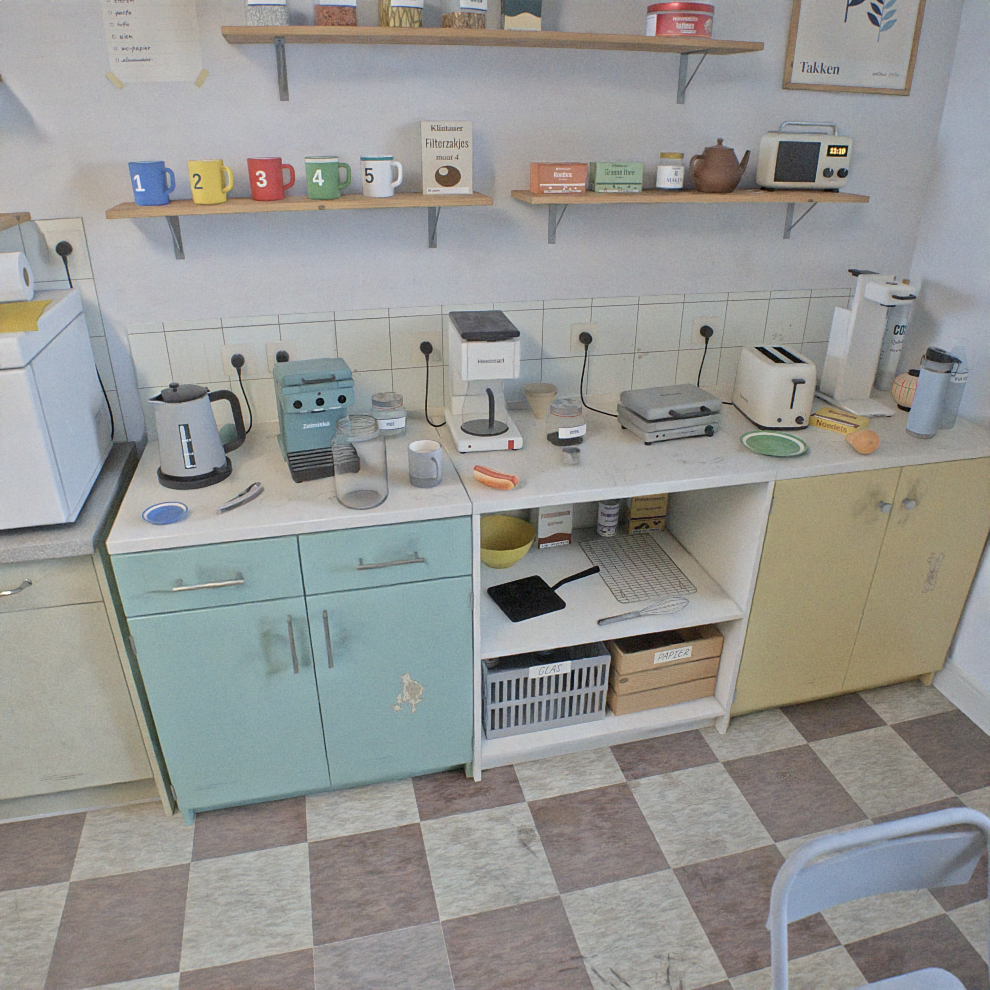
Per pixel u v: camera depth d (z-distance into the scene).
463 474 1.901
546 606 2.124
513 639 2.016
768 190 2.133
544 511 2.381
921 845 1.116
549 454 2.014
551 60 1.928
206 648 1.761
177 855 1.925
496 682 2.091
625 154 2.079
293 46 1.779
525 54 1.908
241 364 2.040
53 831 1.978
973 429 2.200
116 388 2.022
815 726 2.355
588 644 2.325
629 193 1.992
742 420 2.247
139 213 1.682
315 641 1.824
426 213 2.024
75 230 1.819
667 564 2.355
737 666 2.213
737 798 2.105
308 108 1.846
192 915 1.774
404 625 1.865
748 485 2.038
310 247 1.992
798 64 2.068
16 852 1.913
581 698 2.196
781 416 2.142
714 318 2.350
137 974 1.638
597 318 2.265
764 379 2.126
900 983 1.187
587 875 1.888
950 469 2.079
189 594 1.690
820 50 2.064
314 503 1.757
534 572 2.312
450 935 1.742
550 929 1.756
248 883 1.857
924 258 2.392
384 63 1.842
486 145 1.984
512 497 1.788
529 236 2.117
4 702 1.767
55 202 1.799
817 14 2.018
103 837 1.967
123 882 1.848
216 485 1.840
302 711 1.907
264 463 1.957
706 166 2.011
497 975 1.656
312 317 2.066
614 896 1.834
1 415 1.466
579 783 2.159
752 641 2.182
